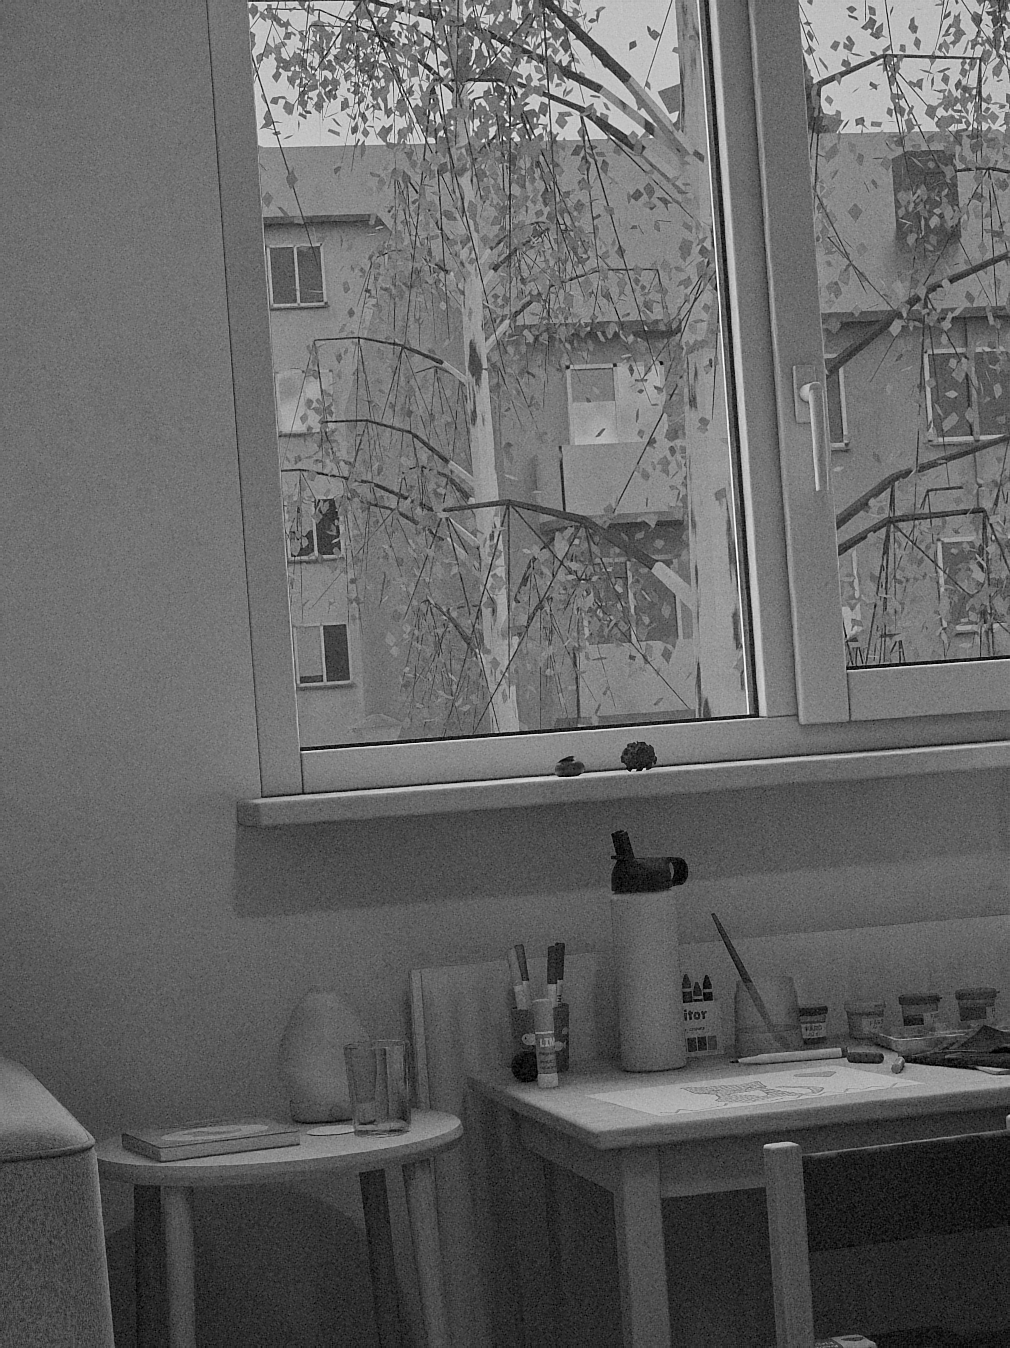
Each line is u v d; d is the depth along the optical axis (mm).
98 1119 3530
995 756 3656
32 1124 2734
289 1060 3343
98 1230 2736
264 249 3602
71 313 3544
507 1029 3587
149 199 3569
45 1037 3518
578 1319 3600
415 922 3627
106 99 3560
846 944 3692
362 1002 3609
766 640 3742
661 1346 3050
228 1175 3081
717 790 3572
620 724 3724
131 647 3552
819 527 3739
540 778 3577
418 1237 3173
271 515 3596
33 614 3526
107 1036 3535
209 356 3582
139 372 3562
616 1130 3013
